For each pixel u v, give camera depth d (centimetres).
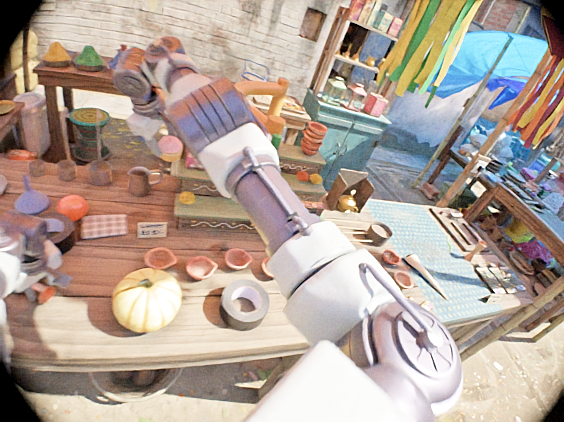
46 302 58.8
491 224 290.4
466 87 430.6
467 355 173.7
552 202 305.9
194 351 64.0
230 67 337.1
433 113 459.9
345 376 14.2
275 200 29.9
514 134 571.4
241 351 69.2
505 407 167.1
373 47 667.2
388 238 115.0
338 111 240.6
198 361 70.1
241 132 34.4
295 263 26.0
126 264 74.6
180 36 299.6
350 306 22.7
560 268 270.5
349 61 233.0
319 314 24.0
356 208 126.3
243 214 94.5
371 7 217.3
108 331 60.3
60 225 72.3
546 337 237.9
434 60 31.3
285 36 328.2
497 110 699.6
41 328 54.7
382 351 19.9
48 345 52.9
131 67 47.3
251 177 31.3
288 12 310.7
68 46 270.8
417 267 113.1
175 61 44.4
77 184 89.3
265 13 305.5
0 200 73.1
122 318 56.6
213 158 32.9
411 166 451.6
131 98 52.8
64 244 68.5
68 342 55.1
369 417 12.9
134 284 59.1
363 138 266.5
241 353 70.1
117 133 258.0
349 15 213.2
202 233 92.3
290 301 25.6
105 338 58.9
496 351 205.3
